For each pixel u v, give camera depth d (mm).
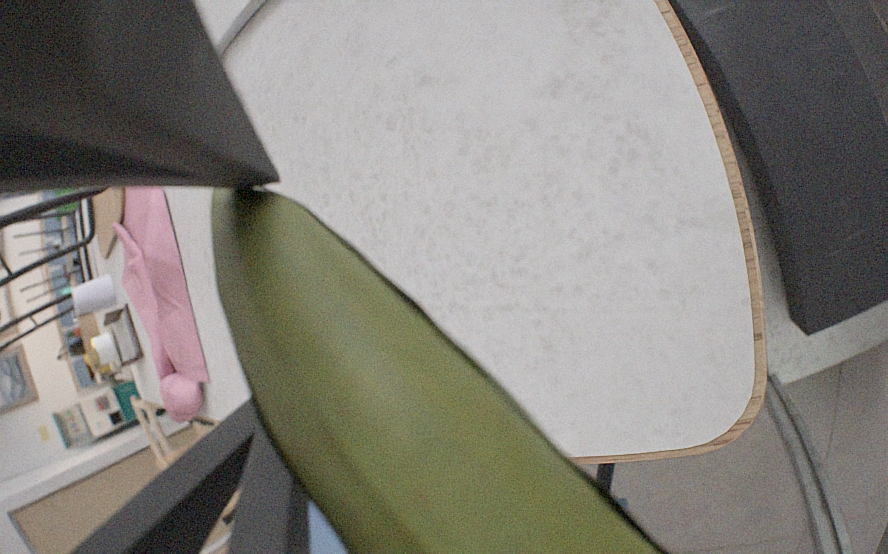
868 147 273
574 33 111
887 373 425
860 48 57
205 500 51
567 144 125
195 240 294
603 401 141
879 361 442
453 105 144
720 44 382
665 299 120
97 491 1742
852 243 333
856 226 323
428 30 139
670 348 123
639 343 129
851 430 500
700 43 416
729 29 363
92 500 1674
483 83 135
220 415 366
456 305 167
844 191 325
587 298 136
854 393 495
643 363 129
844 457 511
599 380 140
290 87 189
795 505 607
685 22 420
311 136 188
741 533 713
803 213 381
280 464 57
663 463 829
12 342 639
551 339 147
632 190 118
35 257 2024
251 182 63
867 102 248
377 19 150
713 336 113
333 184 188
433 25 137
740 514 713
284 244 53
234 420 66
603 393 141
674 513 830
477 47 131
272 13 185
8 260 1749
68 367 2212
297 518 50
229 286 53
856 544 439
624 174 118
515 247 146
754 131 397
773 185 402
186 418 390
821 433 560
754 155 434
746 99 389
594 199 126
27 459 1577
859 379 485
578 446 152
